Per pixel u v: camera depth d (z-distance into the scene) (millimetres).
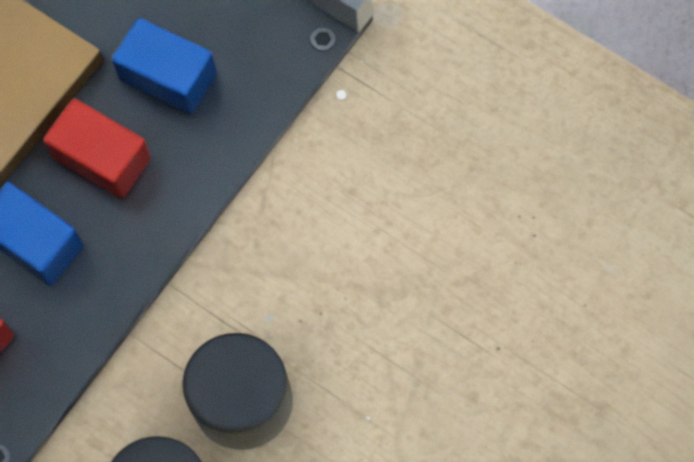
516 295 764
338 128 793
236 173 782
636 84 794
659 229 771
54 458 749
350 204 781
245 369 717
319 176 786
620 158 783
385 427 747
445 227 776
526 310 761
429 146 788
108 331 760
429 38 806
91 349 758
